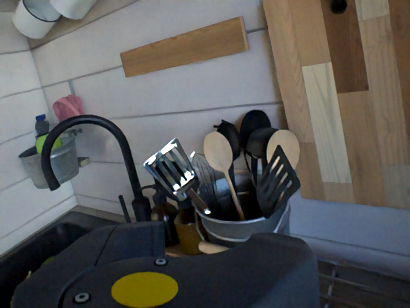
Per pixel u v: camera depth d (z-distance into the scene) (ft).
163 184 1.671
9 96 3.153
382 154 1.430
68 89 3.113
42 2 2.817
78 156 3.341
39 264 2.966
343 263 1.699
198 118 2.171
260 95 1.830
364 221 1.645
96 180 3.238
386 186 1.455
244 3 1.748
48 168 2.254
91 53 2.732
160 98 2.347
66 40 2.918
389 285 1.568
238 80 1.896
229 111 1.996
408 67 1.285
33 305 0.230
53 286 0.259
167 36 2.155
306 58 1.532
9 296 2.717
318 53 1.490
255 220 1.439
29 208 3.177
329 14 1.417
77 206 3.557
